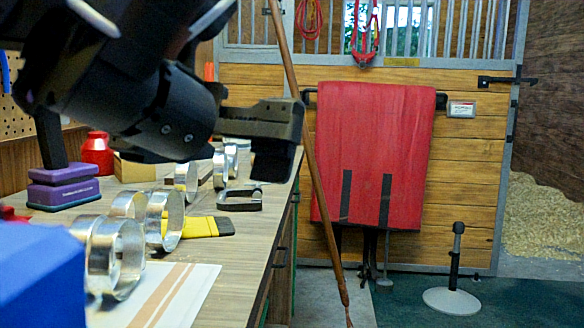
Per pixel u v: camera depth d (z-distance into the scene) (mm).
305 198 2721
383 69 2549
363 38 2496
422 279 2706
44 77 227
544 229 3412
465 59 2502
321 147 2439
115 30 214
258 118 309
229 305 524
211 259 653
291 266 1766
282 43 1640
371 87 2422
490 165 2602
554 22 4577
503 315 2313
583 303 2469
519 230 3449
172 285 565
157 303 520
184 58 304
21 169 1011
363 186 2450
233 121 306
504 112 2544
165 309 506
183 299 531
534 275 2812
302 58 2566
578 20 4138
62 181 859
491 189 2628
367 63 2545
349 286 2583
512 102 2522
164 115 266
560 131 4368
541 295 2547
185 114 279
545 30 4759
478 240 2689
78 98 222
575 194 4062
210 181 1136
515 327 2202
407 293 2521
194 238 733
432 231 2699
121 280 557
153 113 259
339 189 2471
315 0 2463
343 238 2748
